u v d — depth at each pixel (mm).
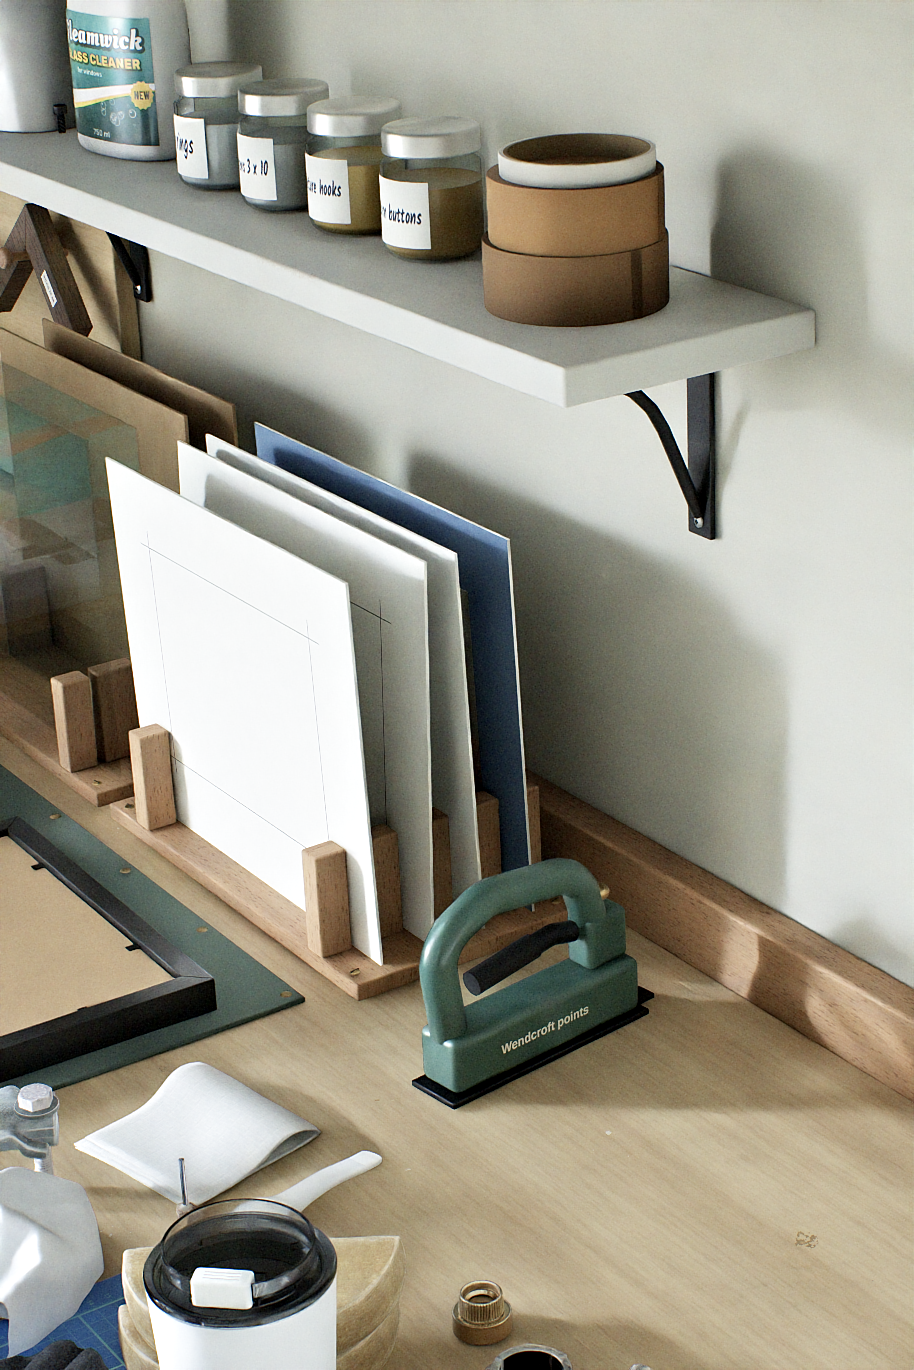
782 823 1652
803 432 1541
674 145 1573
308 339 1988
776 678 1621
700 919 1703
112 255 2181
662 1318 1388
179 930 1784
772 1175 1502
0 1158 1550
